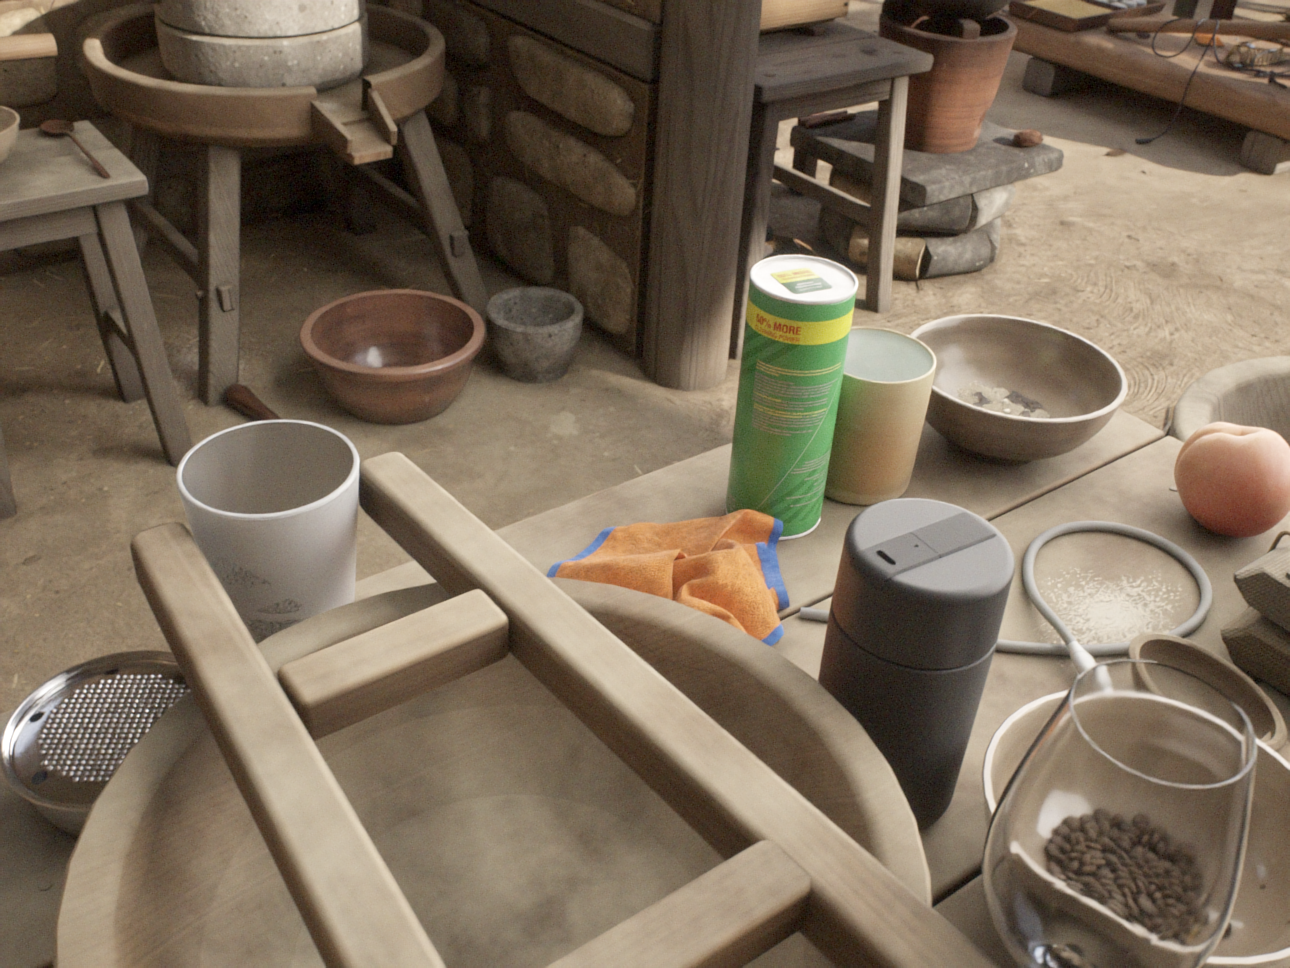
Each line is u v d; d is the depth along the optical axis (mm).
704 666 614
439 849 605
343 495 623
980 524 594
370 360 2189
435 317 2180
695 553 807
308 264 2547
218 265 2021
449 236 2248
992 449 898
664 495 888
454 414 2100
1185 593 825
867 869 458
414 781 620
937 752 606
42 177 1672
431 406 2037
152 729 547
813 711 577
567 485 1945
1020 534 870
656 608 631
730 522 815
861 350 901
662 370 2191
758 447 816
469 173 2563
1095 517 892
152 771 529
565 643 551
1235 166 3313
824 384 788
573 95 2148
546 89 2212
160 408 1875
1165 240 2873
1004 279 2654
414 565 809
